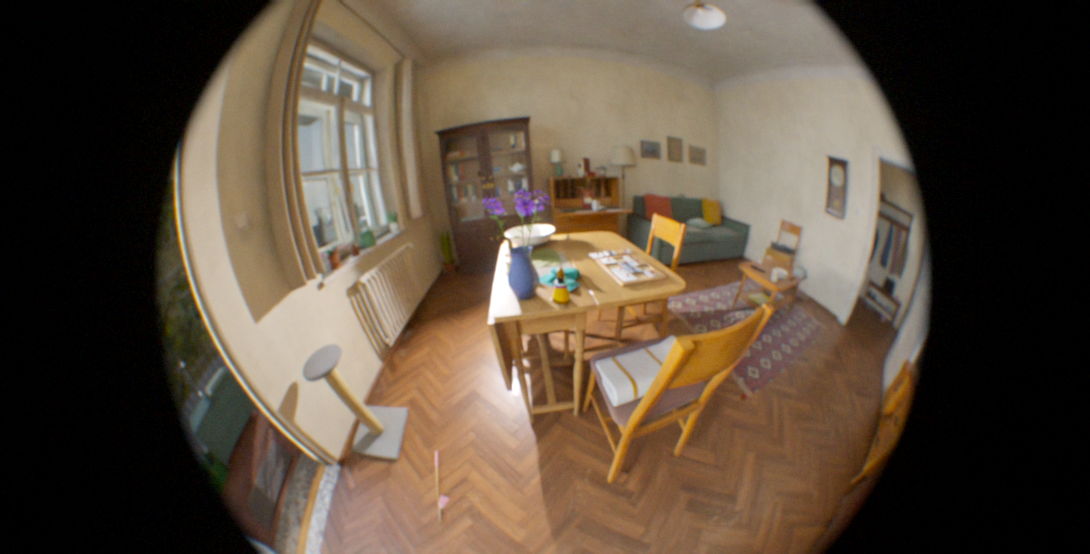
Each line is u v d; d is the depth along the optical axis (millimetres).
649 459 772
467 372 1416
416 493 634
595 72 2194
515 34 1601
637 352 853
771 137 1577
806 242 1487
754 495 363
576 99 2386
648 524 478
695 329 1558
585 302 726
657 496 589
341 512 366
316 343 789
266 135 274
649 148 2749
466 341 1720
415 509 553
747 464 531
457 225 2633
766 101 1338
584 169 2514
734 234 2557
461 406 1160
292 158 471
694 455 712
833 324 969
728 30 705
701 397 621
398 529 426
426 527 481
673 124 2584
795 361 915
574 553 421
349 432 822
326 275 964
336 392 685
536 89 2279
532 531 529
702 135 2658
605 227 2804
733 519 320
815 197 1176
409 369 1424
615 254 1082
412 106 1613
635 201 2953
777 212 1925
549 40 1789
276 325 518
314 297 827
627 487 669
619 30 1436
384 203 1808
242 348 278
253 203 350
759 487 387
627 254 1098
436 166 2588
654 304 1965
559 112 2461
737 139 2257
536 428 1027
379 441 833
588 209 2523
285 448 497
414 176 1909
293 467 421
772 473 399
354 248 1236
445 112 2266
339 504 403
